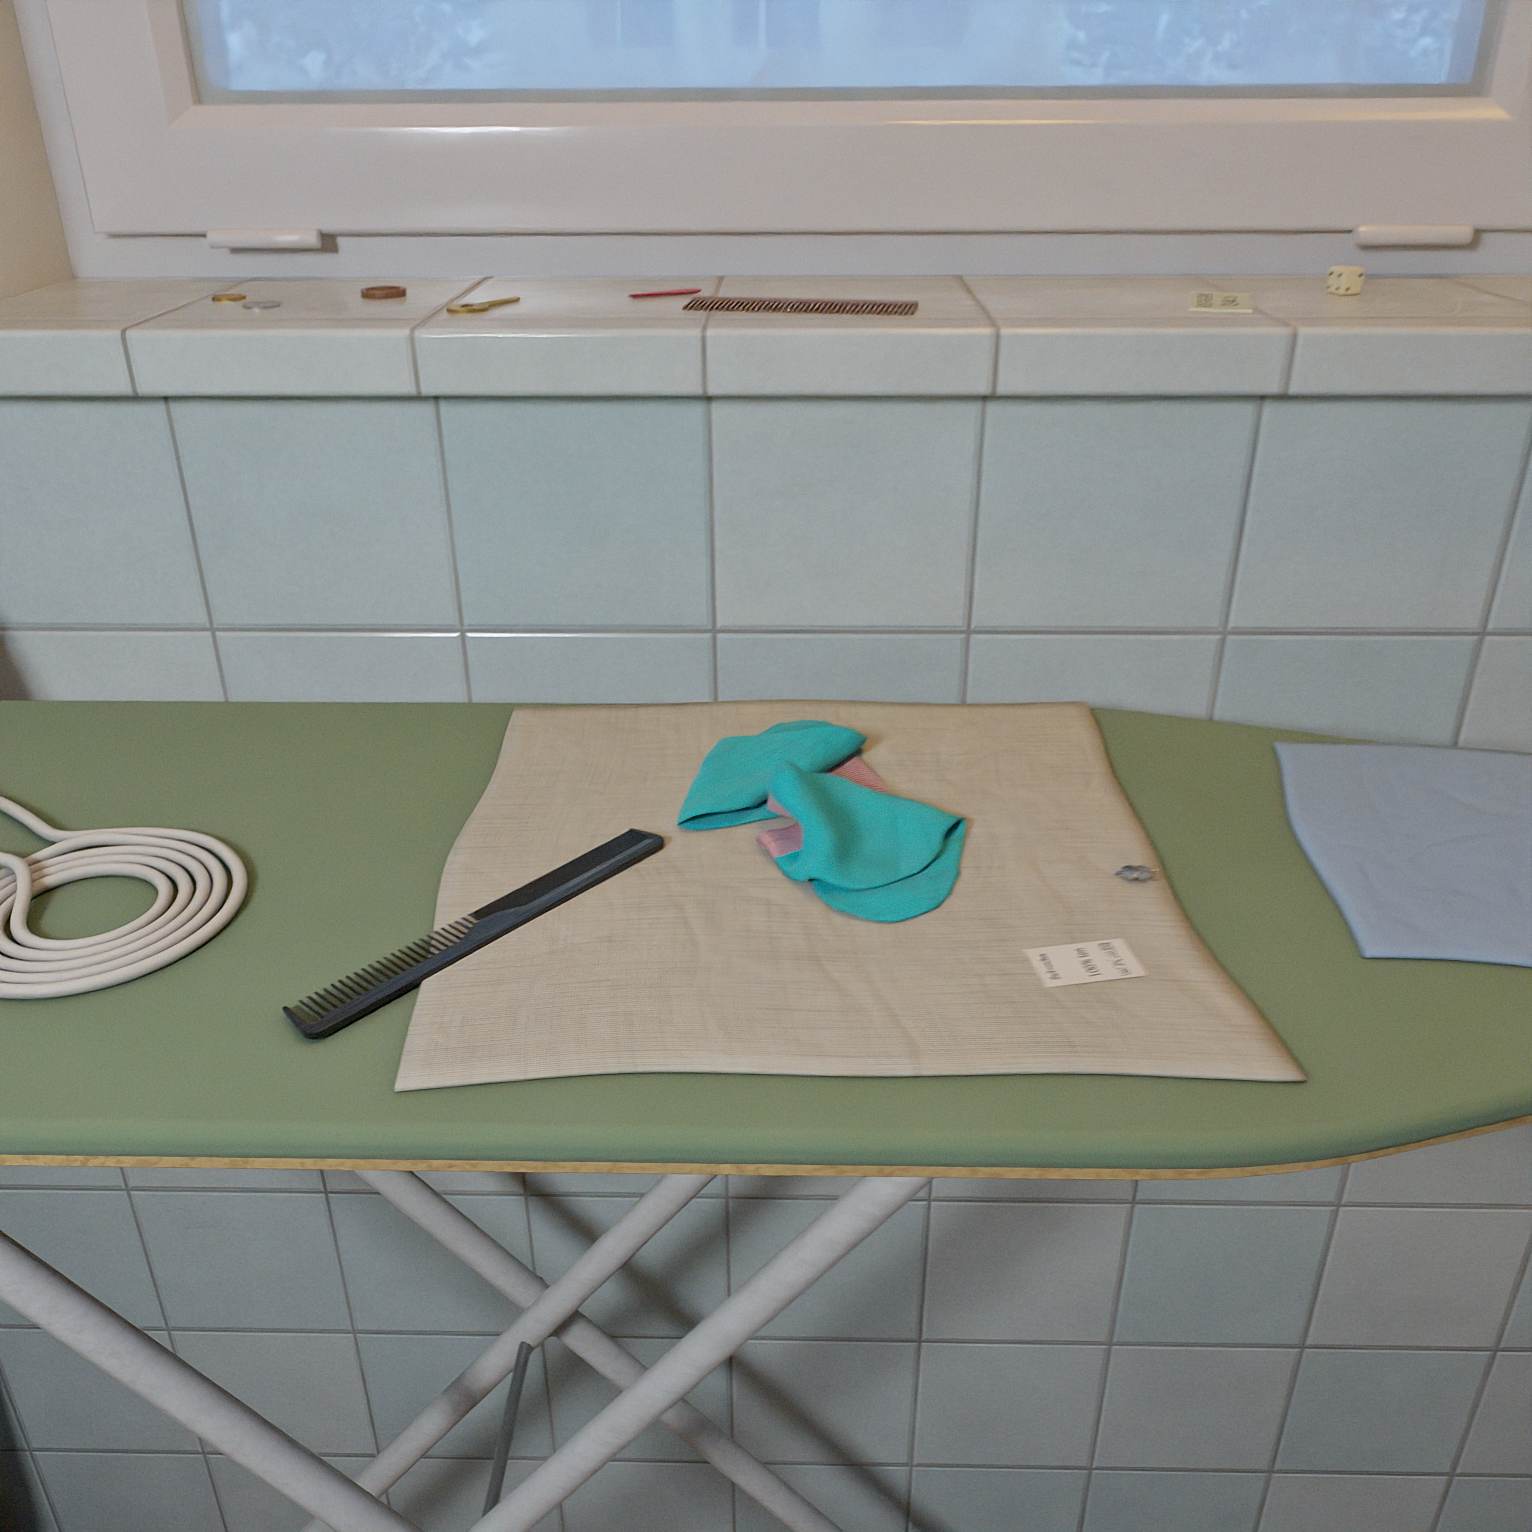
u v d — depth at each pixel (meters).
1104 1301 1.075
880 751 0.719
